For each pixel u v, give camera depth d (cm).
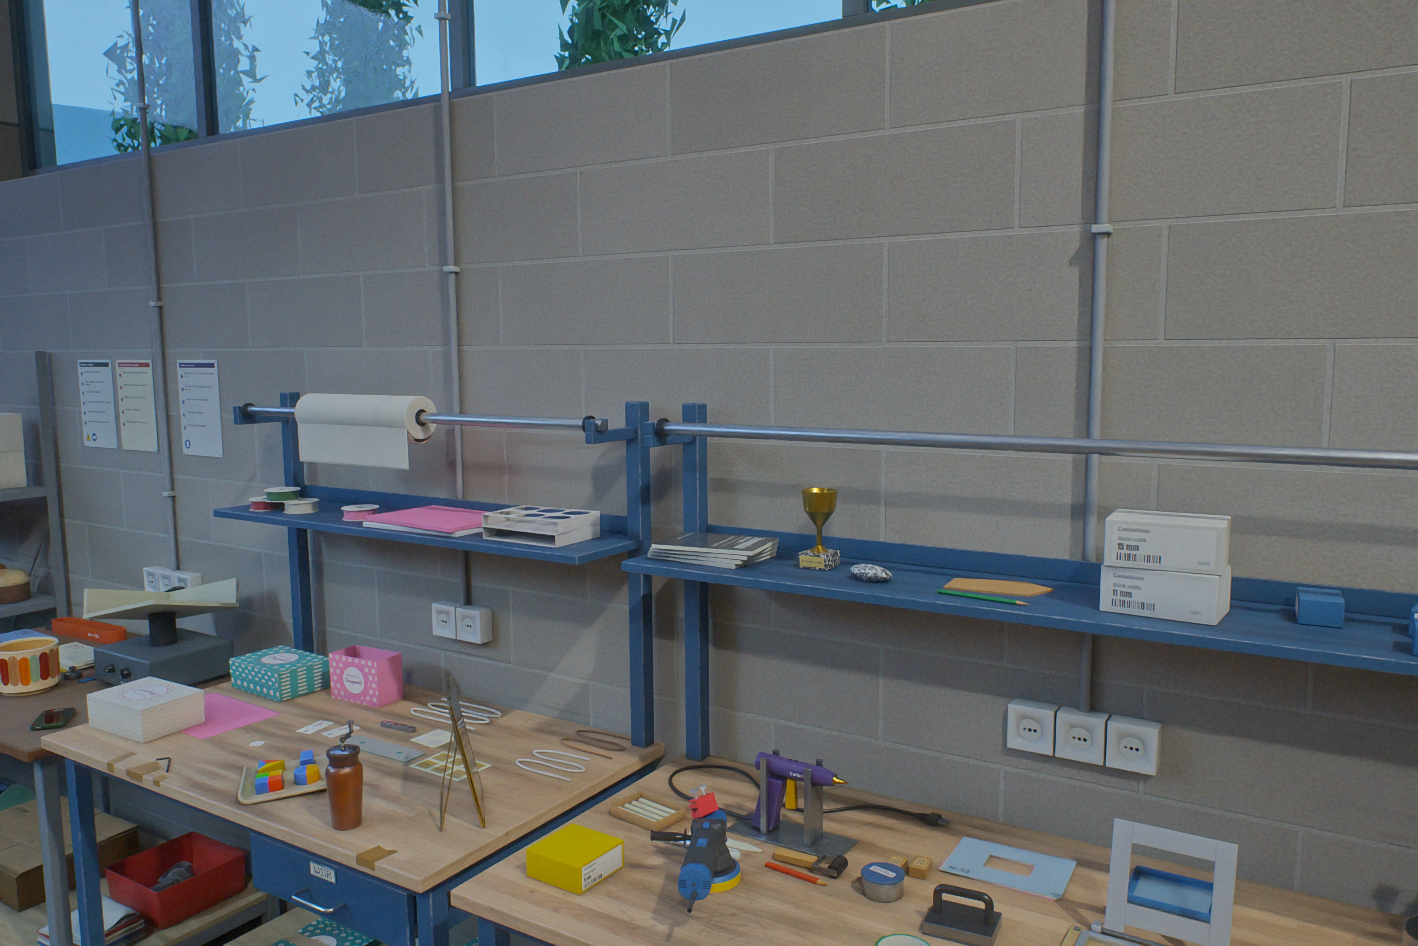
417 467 279.1
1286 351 169.3
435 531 239.6
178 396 333.8
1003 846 190.3
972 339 196.3
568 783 220.6
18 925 300.9
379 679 267.3
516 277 253.8
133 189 334.8
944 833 196.7
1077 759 189.7
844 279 208.7
